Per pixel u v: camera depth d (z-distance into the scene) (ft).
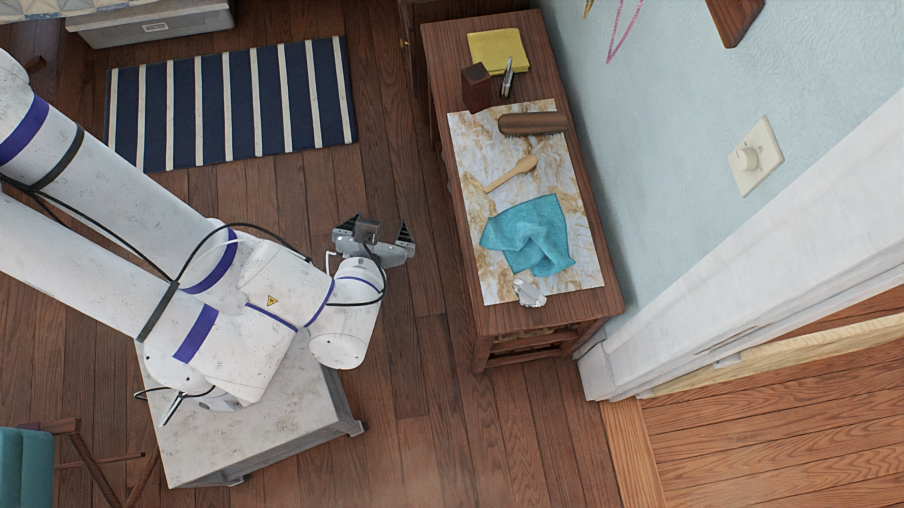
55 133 2.987
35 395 6.196
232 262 3.880
